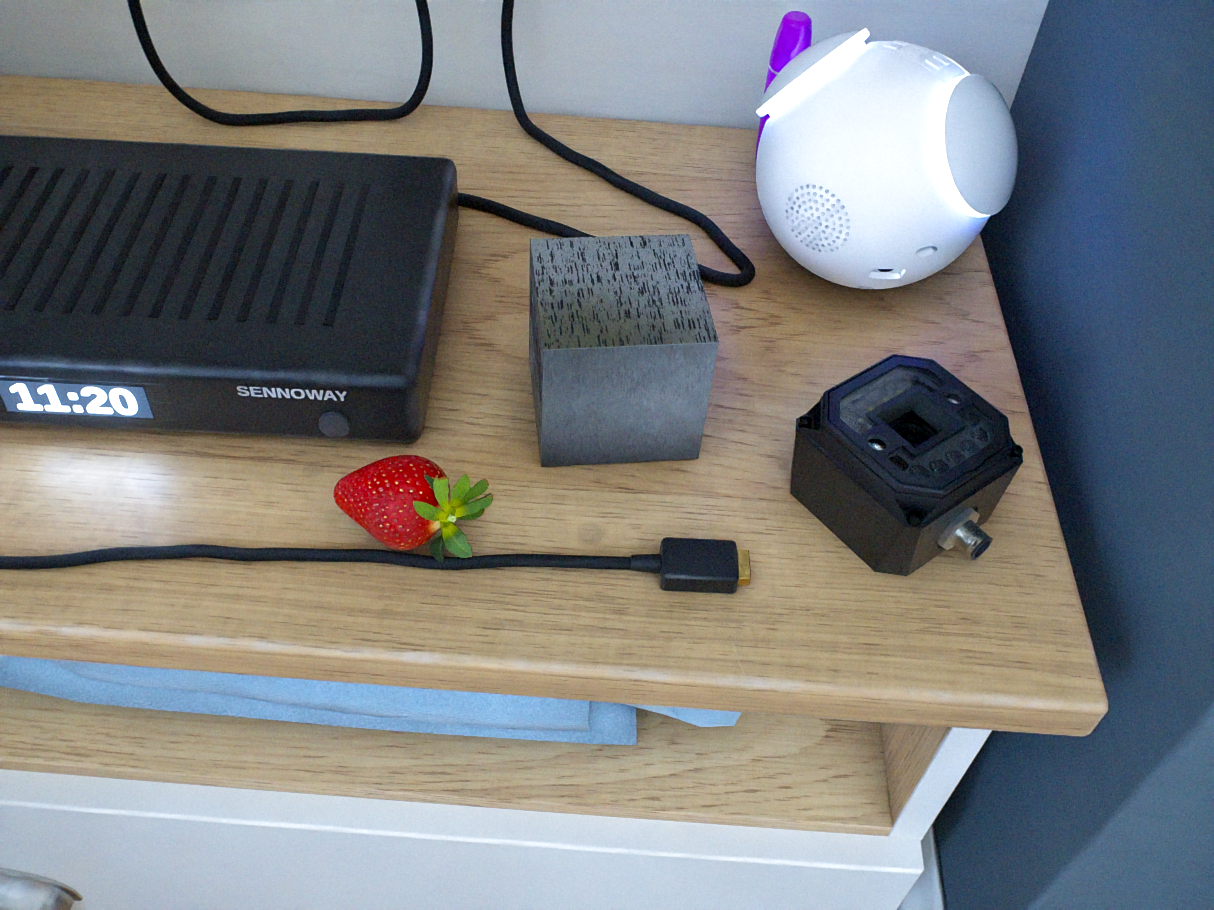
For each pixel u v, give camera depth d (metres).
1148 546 0.464
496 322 0.542
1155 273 0.475
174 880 0.638
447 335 0.535
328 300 0.481
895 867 0.576
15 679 0.589
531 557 0.444
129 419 0.470
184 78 0.686
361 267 0.496
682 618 0.436
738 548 0.460
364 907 0.653
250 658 0.424
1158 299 0.471
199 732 0.593
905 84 0.495
